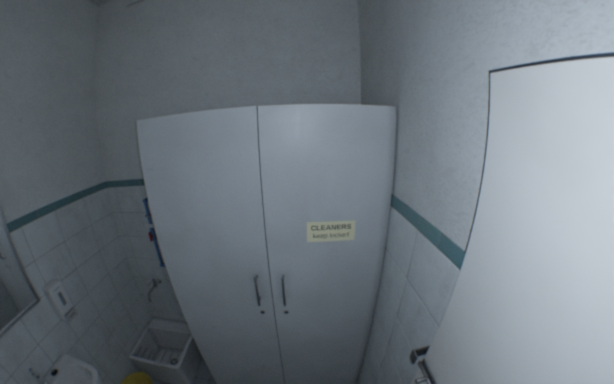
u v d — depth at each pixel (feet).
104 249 4.173
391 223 2.930
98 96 3.762
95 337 3.295
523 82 0.741
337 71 3.949
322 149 2.682
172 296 5.373
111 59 3.543
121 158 4.235
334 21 3.640
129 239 4.820
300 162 2.719
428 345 1.795
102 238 4.146
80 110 3.385
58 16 2.133
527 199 0.807
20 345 1.498
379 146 2.691
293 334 3.602
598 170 0.426
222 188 2.777
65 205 3.117
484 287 1.078
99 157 4.129
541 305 0.655
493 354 0.884
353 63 3.906
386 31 2.552
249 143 2.627
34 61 1.968
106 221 4.334
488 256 1.075
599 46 0.344
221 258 3.081
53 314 2.403
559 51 0.558
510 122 0.878
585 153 0.479
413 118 2.221
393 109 2.558
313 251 3.089
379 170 2.781
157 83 3.825
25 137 2.120
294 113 2.545
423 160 2.094
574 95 0.484
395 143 2.746
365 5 3.141
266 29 3.650
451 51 1.413
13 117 1.810
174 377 4.265
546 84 0.612
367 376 3.593
